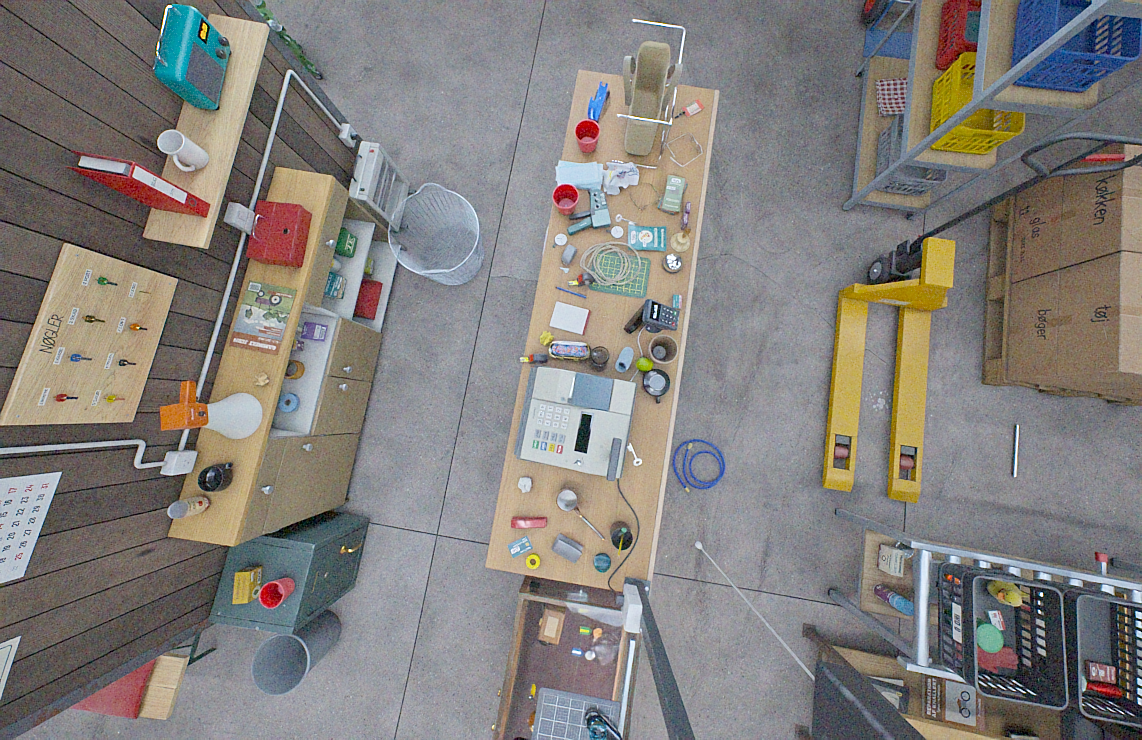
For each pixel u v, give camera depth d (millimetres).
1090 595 1659
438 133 2932
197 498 1712
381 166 2560
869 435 2643
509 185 2878
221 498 1757
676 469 2621
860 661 2287
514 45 3021
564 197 1872
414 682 2464
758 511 2585
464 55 3012
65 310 1293
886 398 2674
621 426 1566
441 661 2479
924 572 1832
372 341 2537
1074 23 1549
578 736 1594
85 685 1556
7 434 1234
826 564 2542
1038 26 1807
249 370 1829
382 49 3021
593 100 1817
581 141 1819
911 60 2402
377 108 2960
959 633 1701
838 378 2607
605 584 1668
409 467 2630
